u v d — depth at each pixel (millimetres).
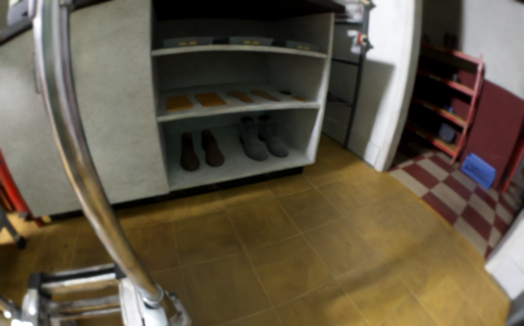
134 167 703
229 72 1243
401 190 1048
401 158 1416
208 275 629
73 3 75
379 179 1143
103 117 563
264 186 1059
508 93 718
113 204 822
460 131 1438
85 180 142
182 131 1336
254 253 718
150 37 512
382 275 600
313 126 997
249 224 839
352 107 1290
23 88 355
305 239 774
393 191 1039
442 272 542
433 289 491
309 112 1002
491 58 780
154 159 721
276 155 1067
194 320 486
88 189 146
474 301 362
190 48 590
